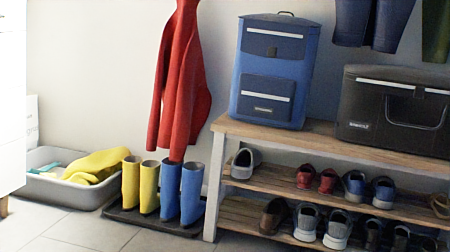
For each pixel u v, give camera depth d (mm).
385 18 1613
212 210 1752
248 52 1650
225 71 1969
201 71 1939
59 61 2156
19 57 1638
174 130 1849
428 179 1860
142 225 1831
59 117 2223
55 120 2233
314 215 1878
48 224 1780
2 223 1750
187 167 1869
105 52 2087
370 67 1603
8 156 1672
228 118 1750
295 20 1613
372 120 1568
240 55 1673
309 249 1818
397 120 1550
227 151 2048
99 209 1938
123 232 1785
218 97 2002
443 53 1657
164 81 2020
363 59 1820
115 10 2031
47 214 1851
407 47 1770
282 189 1709
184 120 1849
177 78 1880
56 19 2111
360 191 1653
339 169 1941
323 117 1909
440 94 1488
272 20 1613
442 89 1484
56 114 2224
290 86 1621
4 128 1627
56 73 2174
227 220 1810
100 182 2055
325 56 1853
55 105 2214
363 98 1561
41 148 2201
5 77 1588
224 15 1917
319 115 1911
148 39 2023
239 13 1900
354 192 1657
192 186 1804
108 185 1977
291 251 1788
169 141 1919
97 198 1910
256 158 1861
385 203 1624
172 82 1875
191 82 1860
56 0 2090
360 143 1597
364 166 1912
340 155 1592
